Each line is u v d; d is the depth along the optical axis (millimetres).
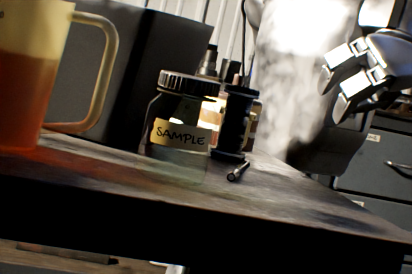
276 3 1501
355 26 1392
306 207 976
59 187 806
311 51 1414
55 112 1115
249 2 1593
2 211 822
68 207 836
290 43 1442
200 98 932
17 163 858
